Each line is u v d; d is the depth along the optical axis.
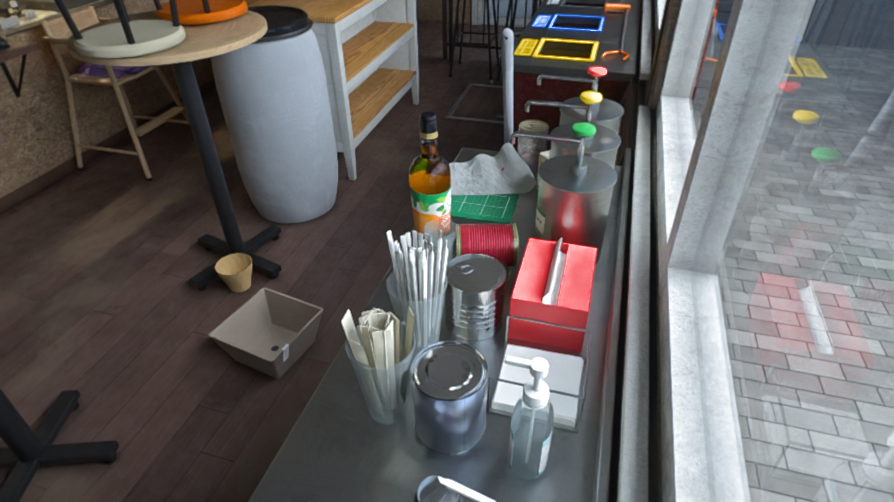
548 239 1.067
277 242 2.737
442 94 4.278
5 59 2.644
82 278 2.532
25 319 2.319
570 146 1.119
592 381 0.872
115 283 2.500
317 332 2.234
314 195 2.789
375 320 0.743
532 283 0.925
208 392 1.999
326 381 0.879
